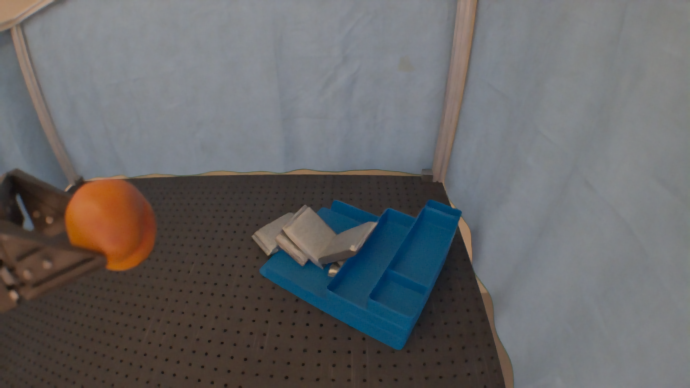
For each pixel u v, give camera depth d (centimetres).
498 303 50.0
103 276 56.2
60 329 44.0
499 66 47.8
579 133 28.9
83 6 49.4
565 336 30.0
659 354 15.1
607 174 23.9
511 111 46.7
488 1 46.4
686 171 14.1
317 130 78.7
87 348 42.3
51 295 49.9
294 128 79.2
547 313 35.0
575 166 29.9
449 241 50.6
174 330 48.3
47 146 72.7
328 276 58.6
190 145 80.5
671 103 14.8
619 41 19.4
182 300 53.5
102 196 18.8
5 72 47.7
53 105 67.1
